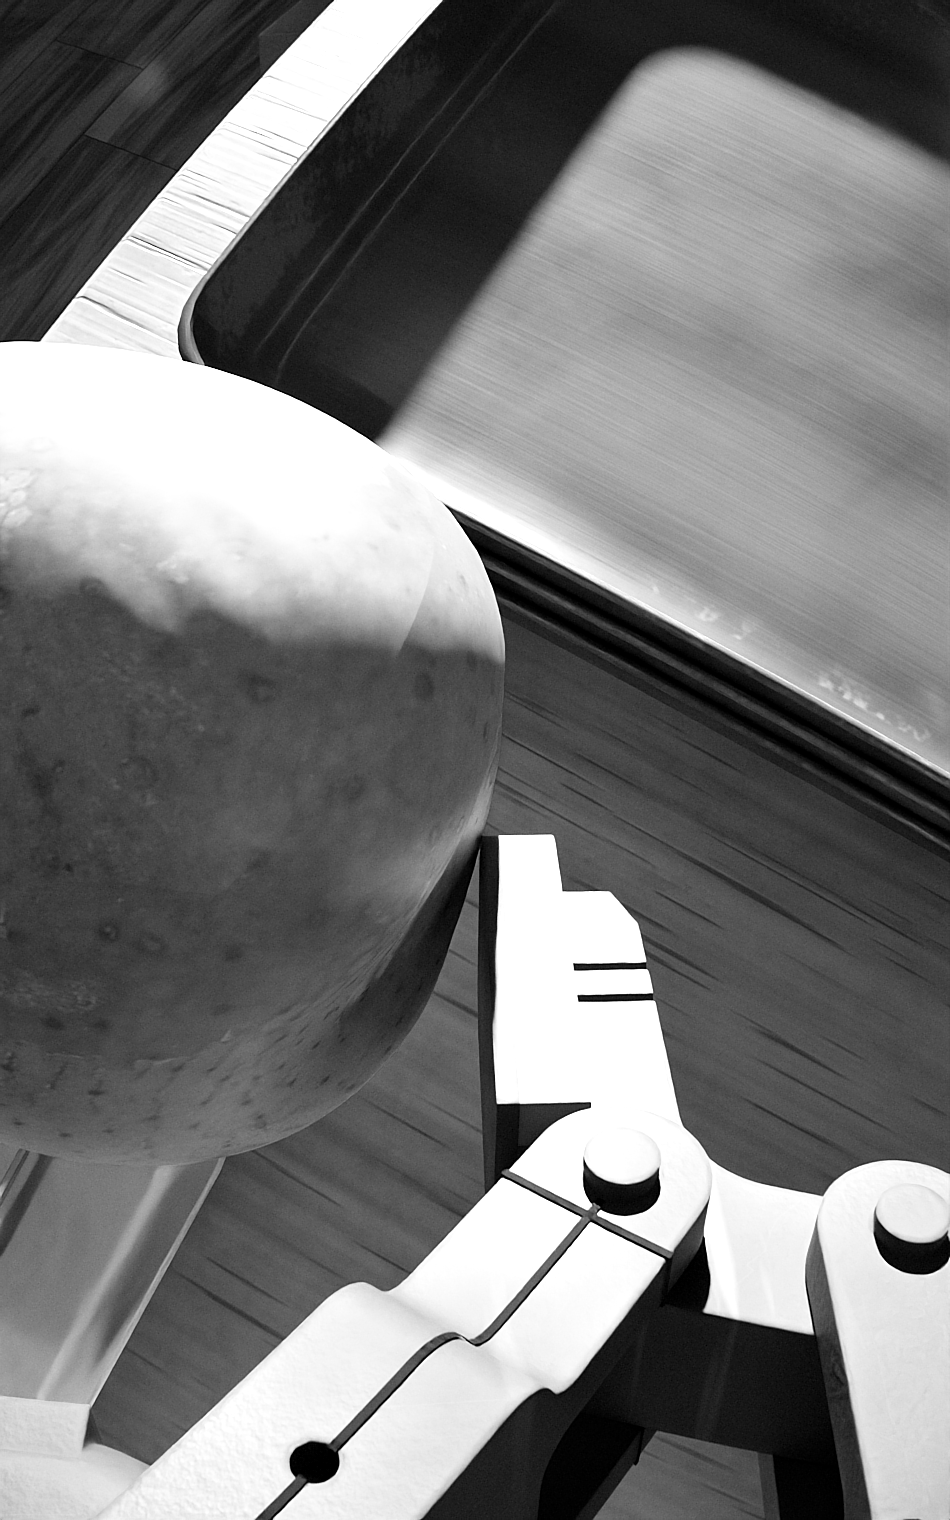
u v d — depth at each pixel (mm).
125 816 81
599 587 211
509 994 98
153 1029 90
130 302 275
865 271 257
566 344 248
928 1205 75
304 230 244
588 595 217
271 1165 224
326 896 87
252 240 232
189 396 92
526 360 246
